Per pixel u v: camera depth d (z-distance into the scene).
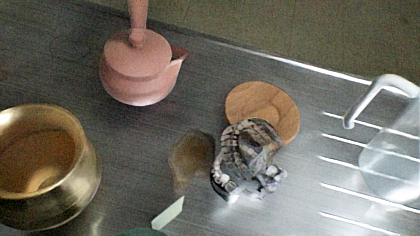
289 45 1.848
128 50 0.437
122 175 0.432
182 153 0.460
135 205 0.412
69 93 0.491
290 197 0.447
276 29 1.909
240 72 0.561
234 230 0.412
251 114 0.494
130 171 0.436
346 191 0.462
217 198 0.432
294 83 0.563
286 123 0.488
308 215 0.436
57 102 0.479
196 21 1.854
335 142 0.507
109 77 0.442
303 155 0.486
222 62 0.568
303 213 0.437
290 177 0.463
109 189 0.419
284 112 0.500
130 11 0.511
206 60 0.565
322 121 0.526
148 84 0.441
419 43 2.009
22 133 0.385
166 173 0.441
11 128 0.342
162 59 0.445
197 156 0.461
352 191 0.462
